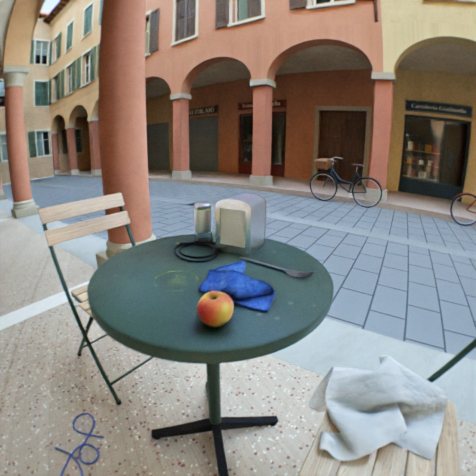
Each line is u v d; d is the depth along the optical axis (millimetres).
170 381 1155
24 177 4238
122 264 679
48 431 805
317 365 1247
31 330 1403
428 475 336
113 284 574
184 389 1113
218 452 770
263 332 428
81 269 2284
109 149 1831
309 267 670
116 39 1559
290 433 890
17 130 3898
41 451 714
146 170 2062
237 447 840
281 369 1236
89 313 904
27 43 3378
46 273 2171
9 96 3613
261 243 812
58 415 890
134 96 1768
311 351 1350
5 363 1105
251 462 779
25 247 2799
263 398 1068
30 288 1894
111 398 1025
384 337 1409
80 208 1061
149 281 594
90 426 871
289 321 455
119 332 419
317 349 1363
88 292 536
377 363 1216
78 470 681
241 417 911
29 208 4399
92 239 3097
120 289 554
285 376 1190
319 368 1226
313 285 579
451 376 1036
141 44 1689
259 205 750
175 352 389
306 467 409
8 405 870
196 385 1139
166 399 1052
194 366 1258
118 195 1216
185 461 778
